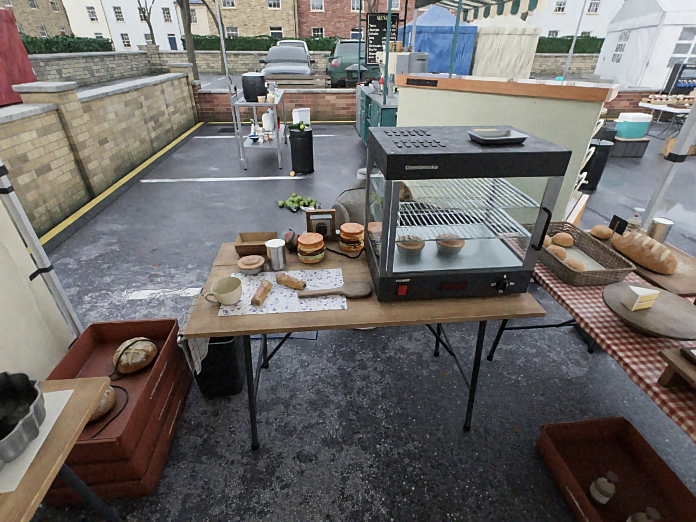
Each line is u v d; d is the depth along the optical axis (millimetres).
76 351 1557
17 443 738
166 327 1706
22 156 3046
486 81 2188
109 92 4357
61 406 883
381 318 1178
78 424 842
